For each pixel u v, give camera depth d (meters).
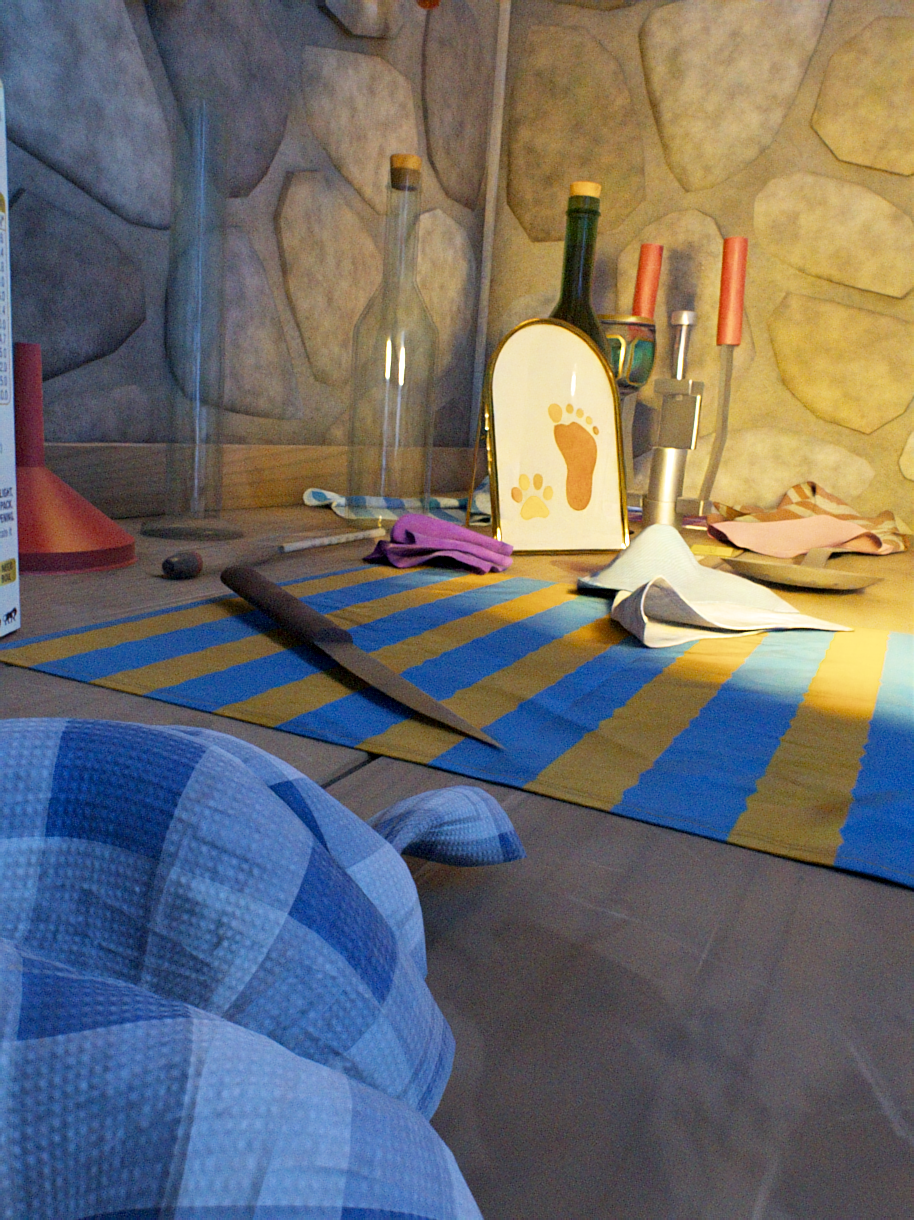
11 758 0.116
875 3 1.134
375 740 0.293
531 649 0.422
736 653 0.448
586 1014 0.166
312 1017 0.108
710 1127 0.141
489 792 0.261
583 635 0.460
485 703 0.337
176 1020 0.089
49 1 0.683
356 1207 0.086
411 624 0.457
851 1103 0.148
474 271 1.352
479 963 0.179
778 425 1.241
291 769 0.157
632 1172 0.131
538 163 1.329
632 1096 0.146
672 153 1.251
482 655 0.406
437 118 1.189
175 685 0.335
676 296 1.268
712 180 1.235
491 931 0.191
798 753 0.311
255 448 0.918
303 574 0.580
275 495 0.957
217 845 0.113
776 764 0.299
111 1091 0.084
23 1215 0.084
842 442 1.210
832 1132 0.142
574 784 0.269
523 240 1.360
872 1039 0.165
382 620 0.462
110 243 0.761
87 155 0.729
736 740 0.319
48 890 0.117
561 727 0.318
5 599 0.382
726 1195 0.129
